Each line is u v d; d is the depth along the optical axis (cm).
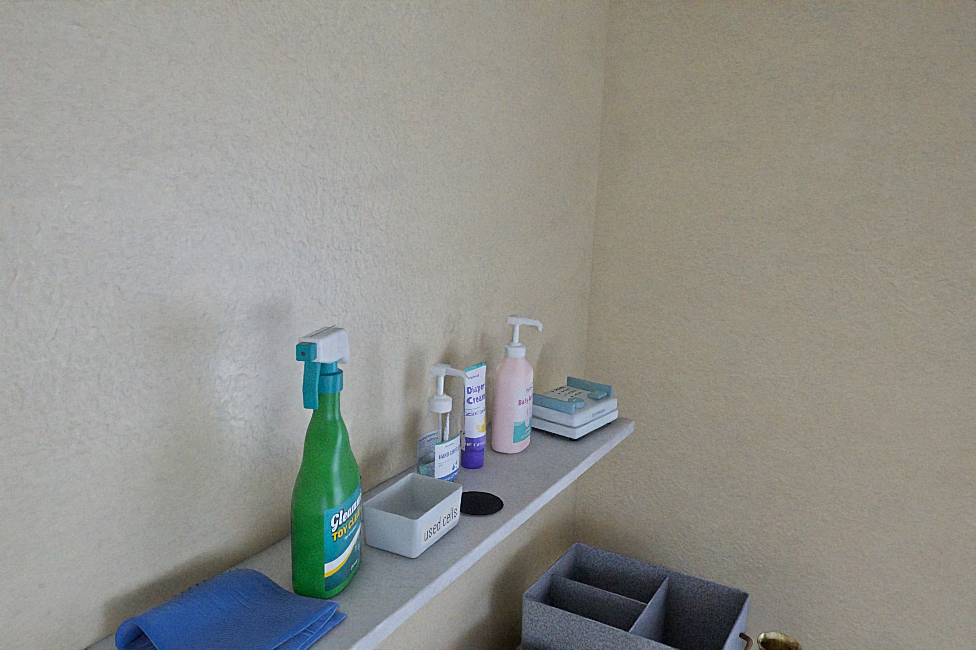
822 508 150.5
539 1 129.4
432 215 111.3
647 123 154.1
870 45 133.5
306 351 74.4
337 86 90.8
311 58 86.6
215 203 78.1
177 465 78.6
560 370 158.4
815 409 148.0
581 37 145.1
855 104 136.1
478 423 114.0
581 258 159.6
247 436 86.3
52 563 68.4
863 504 146.8
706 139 149.2
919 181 133.5
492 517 100.7
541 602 142.2
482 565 140.5
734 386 154.7
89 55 64.8
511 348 120.0
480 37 115.5
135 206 70.5
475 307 125.4
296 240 88.6
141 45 68.8
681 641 146.1
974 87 127.5
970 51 126.9
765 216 146.4
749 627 161.7
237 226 80.9
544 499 108.6
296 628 74.2
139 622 70.6
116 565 74.1
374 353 104.1
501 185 127.1
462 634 137.5
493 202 125.6
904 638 147.4
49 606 68.7
